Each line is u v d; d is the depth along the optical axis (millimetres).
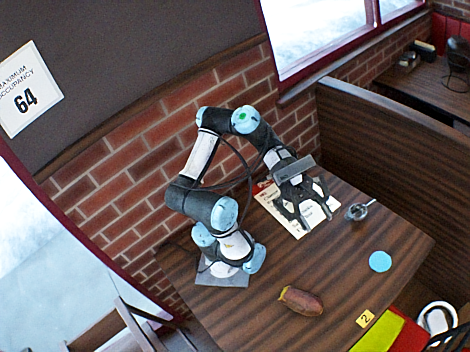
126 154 905
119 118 822
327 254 925
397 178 1133
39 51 605
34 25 559
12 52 556
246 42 946
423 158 941
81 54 684
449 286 1124
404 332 850
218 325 856
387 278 793
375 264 832
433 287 1256
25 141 692
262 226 1083
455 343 1004
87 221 925
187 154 1049
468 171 766
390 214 946
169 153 1002
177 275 1031
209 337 1526
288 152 704
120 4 673
